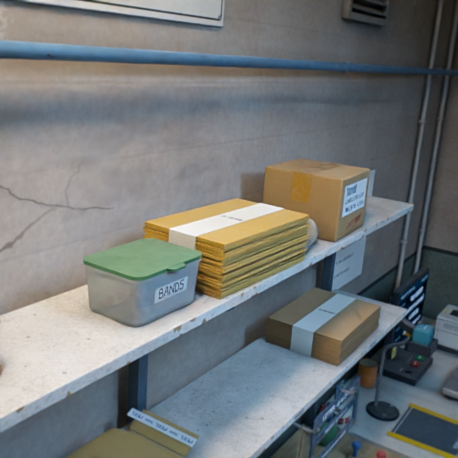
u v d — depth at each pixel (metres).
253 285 1.124
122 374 1.304
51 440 1.164
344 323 1.643
